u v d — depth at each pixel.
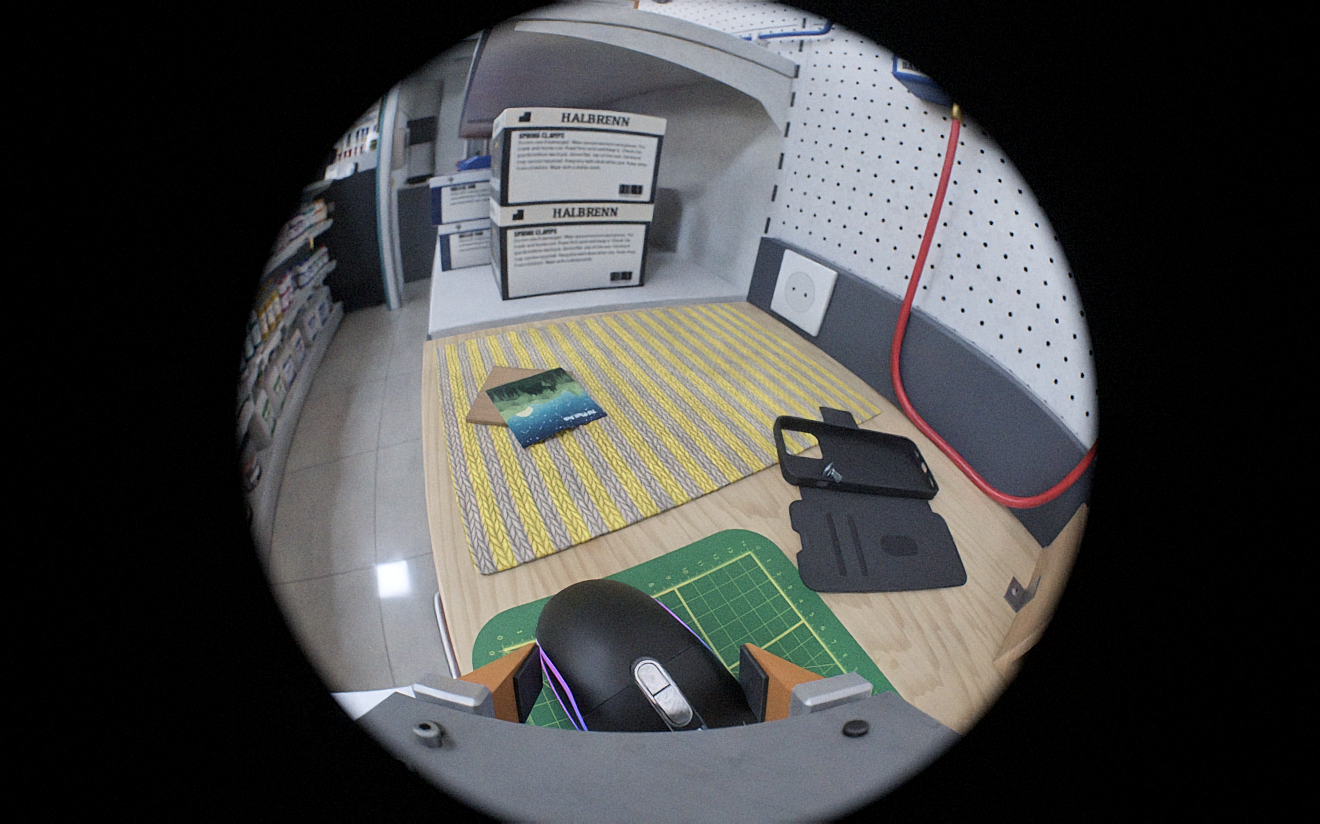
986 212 0.233
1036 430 0.224
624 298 0.484
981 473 0.285
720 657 0.157
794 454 0.281
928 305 0.329
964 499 0.265
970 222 0.254
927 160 0.265
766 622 0.173
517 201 0.369
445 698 0.069
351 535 1.005
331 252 1.934
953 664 0.149
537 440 0.251
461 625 0.150
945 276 0.301
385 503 1.151
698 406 0.311
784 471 0.255
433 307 0.412
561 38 0.272
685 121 0.577
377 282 2.337
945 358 0.302
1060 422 0.207
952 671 0.145
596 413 0.285
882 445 0.300
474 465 0.228
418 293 2.664
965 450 0.299
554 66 0.408
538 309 0.429
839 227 0.398
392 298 2.341
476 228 0.506
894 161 0.301
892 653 0.160
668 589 0.183
